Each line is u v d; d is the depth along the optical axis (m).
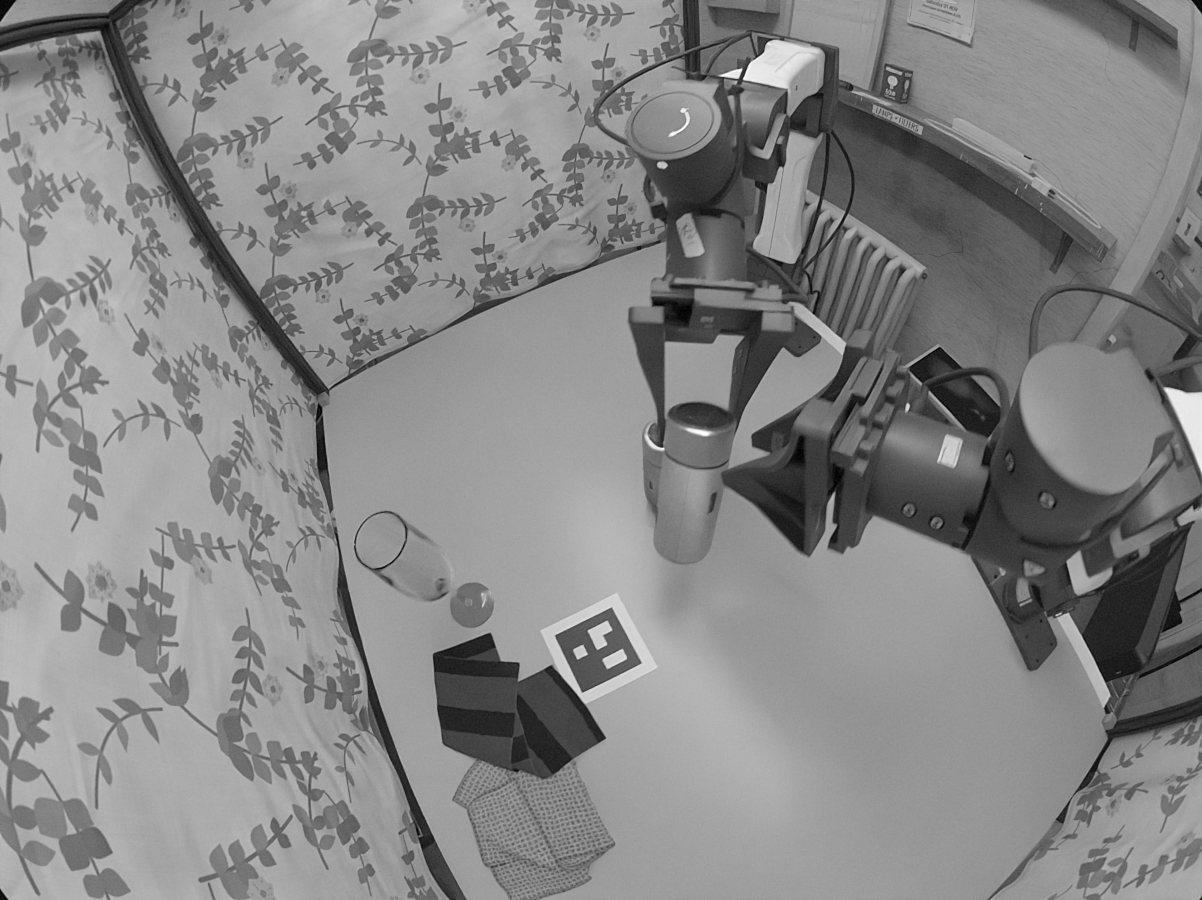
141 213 0.285
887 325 1.245
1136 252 0.438
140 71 0.187
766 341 0.256
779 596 0.481
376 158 0.506
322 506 0.589
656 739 0.413
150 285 0.303
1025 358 0.936
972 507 0.151
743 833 0.344
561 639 0.483
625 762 0.403
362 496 0.613
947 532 0.164
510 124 0.567
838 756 0.373
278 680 0.318
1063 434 0.088
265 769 0.230
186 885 0.090
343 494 0.619
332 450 0.668
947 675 0.393
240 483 0.394
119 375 0.233
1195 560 0.496
